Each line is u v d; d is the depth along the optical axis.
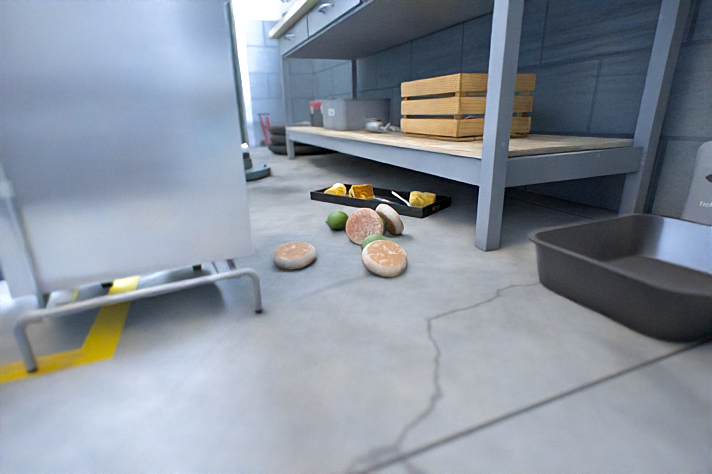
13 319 0.704
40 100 0.526
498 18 0.830
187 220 0.655
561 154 0.993
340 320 0.669
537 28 1.486
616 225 0.883
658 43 1.038
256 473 0.391
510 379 0.515
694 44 1.046
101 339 0.632
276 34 2.618
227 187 0.673
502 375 0.523
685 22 1.012
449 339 0.607
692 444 0.415
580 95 1.360
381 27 1.812
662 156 1.150
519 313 0.679
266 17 3.873
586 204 1.396
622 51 1.214
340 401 0.483
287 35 2.337
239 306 0.727
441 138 1.329
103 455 0.417
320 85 4.018
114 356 0.587
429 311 0.692
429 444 0.419
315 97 4.242
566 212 1.313
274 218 1.329
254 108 4.065
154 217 0.630
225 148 0.654
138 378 0.536
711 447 0.411
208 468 0.398
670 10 1.005
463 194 1.628
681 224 0.852
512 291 0.760
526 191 1.645
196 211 0.658
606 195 1.322
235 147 0.661
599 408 0.464
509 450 0.410
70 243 0.585
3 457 0.420
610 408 0.464
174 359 0.575
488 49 1.736
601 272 0.640
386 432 0.435
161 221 0.636
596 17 1.274
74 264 0.594
